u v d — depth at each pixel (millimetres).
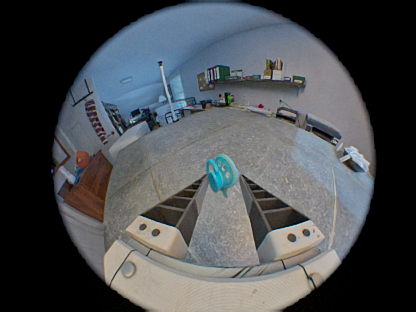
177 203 62
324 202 140
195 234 161
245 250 126
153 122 3877
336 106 350
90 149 672
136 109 3126
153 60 939
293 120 815
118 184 280
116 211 187
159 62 389
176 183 270
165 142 491
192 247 139
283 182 226
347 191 115
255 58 720
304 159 277
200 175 285
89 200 379
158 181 281
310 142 363
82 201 303
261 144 376
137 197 234
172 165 334
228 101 1089
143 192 249
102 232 443
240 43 642
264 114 895
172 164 338
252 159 313
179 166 326
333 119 454
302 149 324
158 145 479
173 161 351
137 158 412
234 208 199
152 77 1904
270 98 1006
